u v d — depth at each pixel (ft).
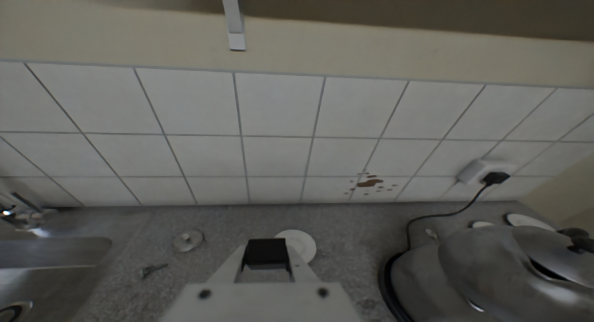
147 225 1.607
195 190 1.674
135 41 0.905
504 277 0.688
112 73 0.977
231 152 1.394
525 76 1.147
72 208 1.732
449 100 1.205
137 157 1.373
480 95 1.193
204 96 1.090
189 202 1.789
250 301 0.324
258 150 1.395
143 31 0.881
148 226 1.598
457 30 0.956
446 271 0.873
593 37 1.018
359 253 1.472
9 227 1.515
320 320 0.289
